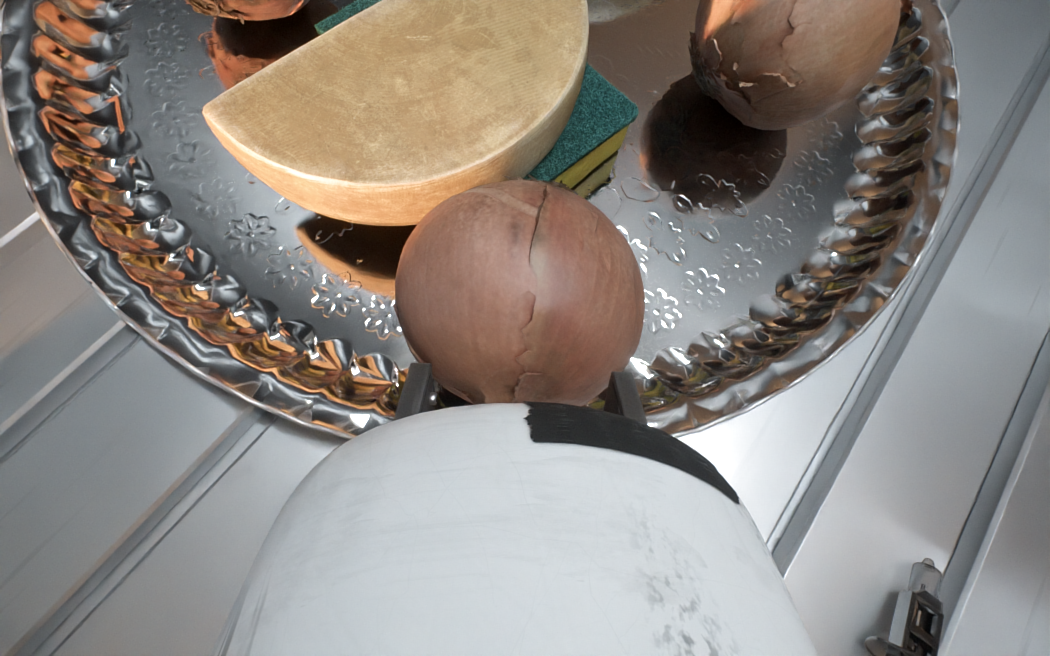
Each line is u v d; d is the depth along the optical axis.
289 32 0.222
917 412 0.194
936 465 0.188
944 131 0.211
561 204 0.124
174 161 0.199
